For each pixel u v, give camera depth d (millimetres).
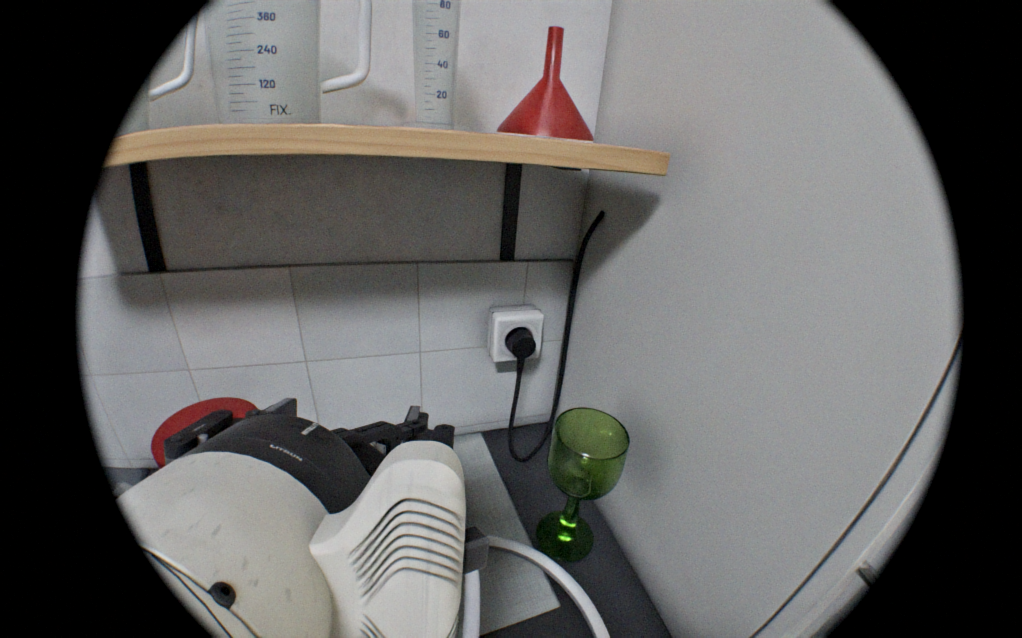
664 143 368
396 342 524
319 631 87
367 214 455
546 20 418
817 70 216
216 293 422
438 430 223
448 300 520
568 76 454
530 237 534
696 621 349
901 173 178
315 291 460
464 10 389
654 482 415
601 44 447
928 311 171
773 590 266
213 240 410
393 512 99
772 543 271
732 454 311
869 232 201
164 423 379
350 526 99
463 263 504
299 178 414
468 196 483
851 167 206
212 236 408
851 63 192
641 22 378
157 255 389
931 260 167
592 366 536
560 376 574
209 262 419
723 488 321
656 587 413
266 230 426
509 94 444
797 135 238
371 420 567
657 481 410
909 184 174
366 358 520
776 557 267
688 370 359
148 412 451
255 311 446
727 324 312
